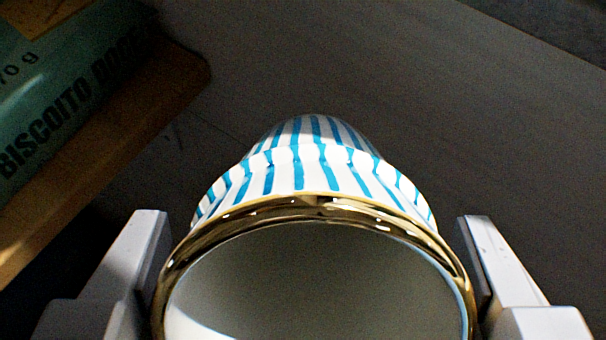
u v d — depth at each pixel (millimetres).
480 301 110
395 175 125
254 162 124
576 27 127
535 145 188
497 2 136
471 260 117
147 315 113
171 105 281
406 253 146
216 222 99
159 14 287
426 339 127
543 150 187
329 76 234
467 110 196
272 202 96
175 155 474
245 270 160
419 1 170
